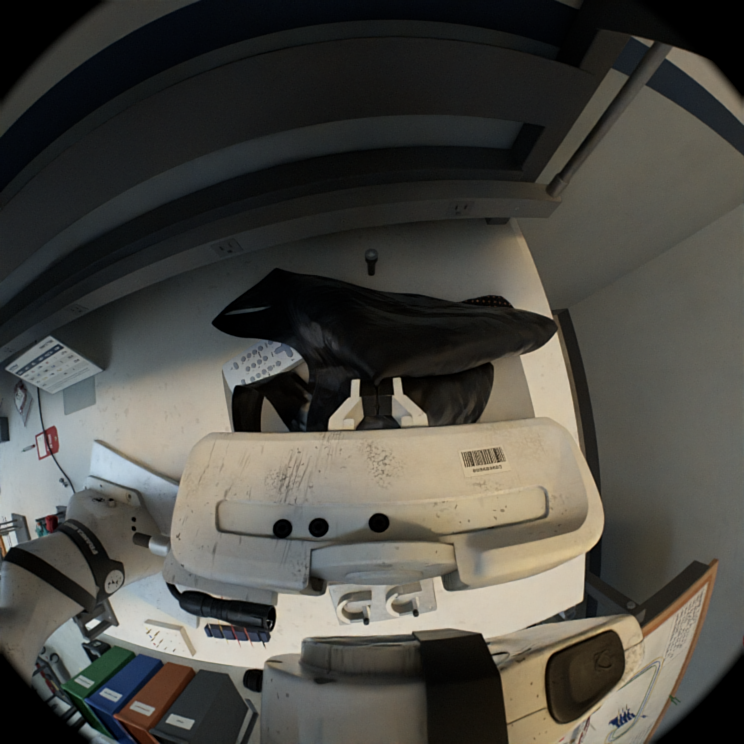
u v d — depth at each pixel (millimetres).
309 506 106
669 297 641
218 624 322
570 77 126
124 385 376
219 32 105
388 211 300
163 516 336
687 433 621
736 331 402
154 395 374
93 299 289
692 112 135
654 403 780
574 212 444
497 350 213
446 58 127
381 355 171
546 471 107
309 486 110
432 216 320
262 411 370
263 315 380
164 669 935
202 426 369
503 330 217
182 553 86
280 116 165
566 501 93
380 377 163
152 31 78
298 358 358
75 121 112
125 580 244
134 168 158
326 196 286
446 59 128
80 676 569
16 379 373
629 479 921
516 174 281
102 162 134
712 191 276
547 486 102
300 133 244
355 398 160
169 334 387
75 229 237
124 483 341
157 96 107
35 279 268
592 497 89
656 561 691
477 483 107
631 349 874
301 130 240
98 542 225
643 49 90
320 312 242
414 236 410
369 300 269
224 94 129
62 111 94
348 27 129
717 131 138
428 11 115
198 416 371
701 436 559
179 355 383
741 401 402
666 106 149
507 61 124
